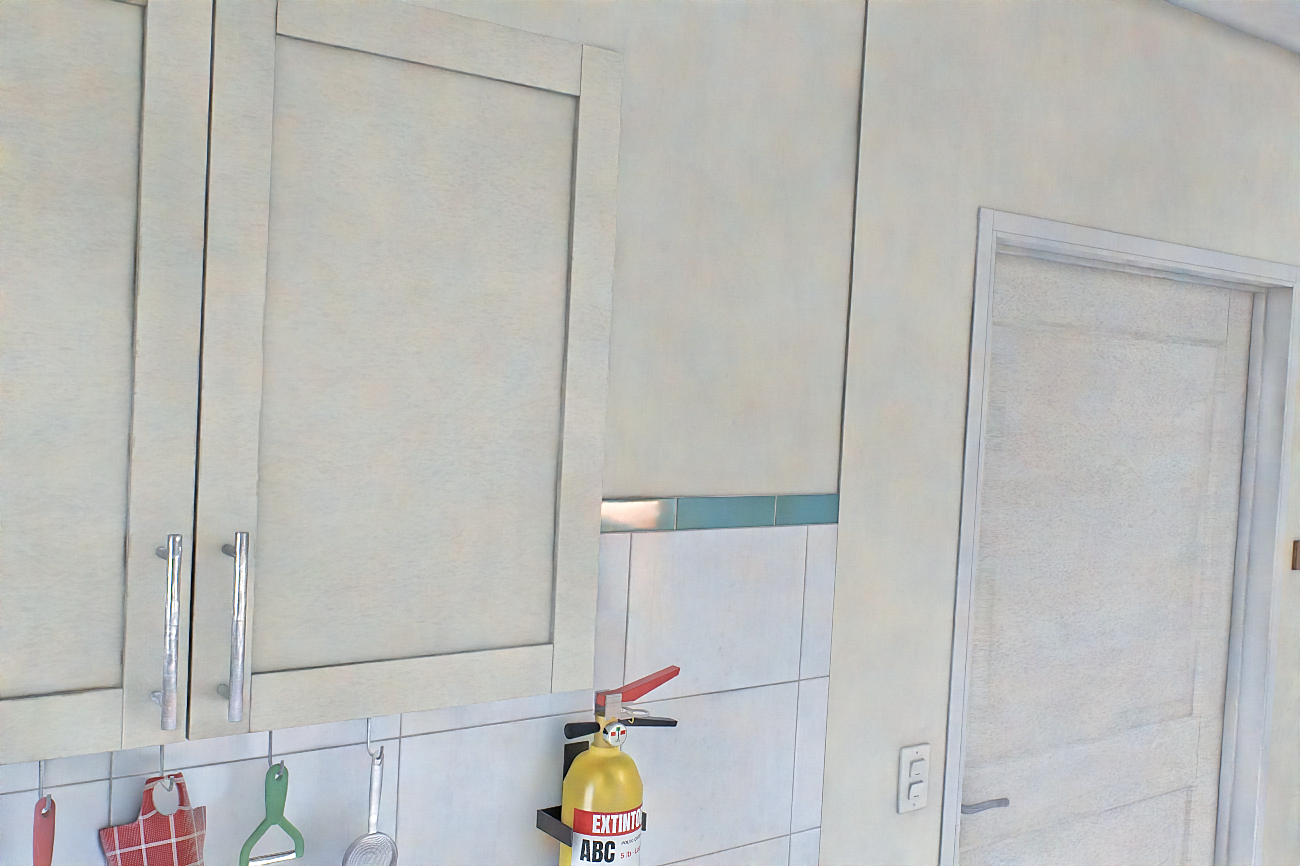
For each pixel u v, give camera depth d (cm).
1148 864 289.0
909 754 222.7
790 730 206.0
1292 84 288.4
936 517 224.2
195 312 113.1
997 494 247.9
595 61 136.8
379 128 123.2
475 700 132.9
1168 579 286.4
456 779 169.2
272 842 154.4
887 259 212.5
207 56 112.3
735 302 194.0
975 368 227.0
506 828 174.4
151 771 145.1
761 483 199.6
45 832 132.3
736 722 198.8
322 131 119.8
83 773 140.7
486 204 130.8
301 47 118.1
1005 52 227.3
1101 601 271.2
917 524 221.3
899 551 218.9
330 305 121.4
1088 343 263.6
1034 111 233.3
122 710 111.5
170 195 111.1
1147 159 256.0
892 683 220.0
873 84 207.8
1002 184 229.2
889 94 210.2
